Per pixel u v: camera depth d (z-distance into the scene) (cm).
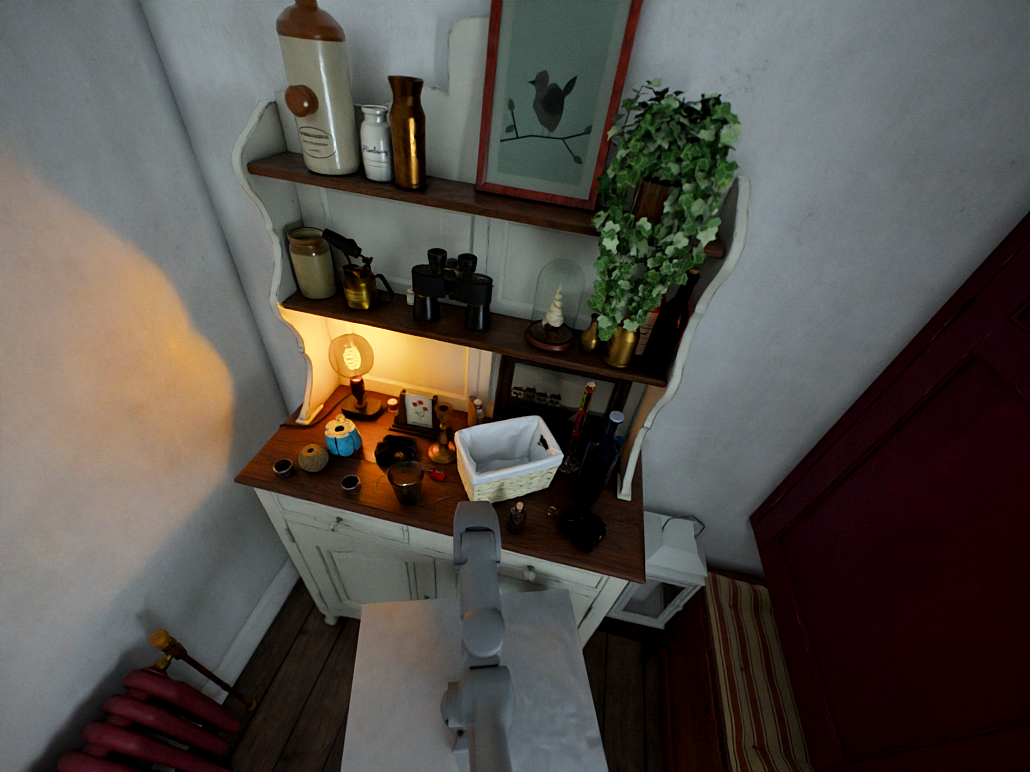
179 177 94.2
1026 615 61.1
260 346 131.7
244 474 104.2
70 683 95.3
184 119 92.0
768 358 100.5
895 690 77.9
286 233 93.3
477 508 77.9
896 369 92.8
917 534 80.4
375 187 76.3
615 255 71.6
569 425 117.9
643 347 93.7
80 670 96.9
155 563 110.8
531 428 109.3
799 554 112.3
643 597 153.4
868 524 92.2
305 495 102.2
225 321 115.9
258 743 143.1
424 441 118.2
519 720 80.2
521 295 99.5
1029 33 59.5
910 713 74.3
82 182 76.6
